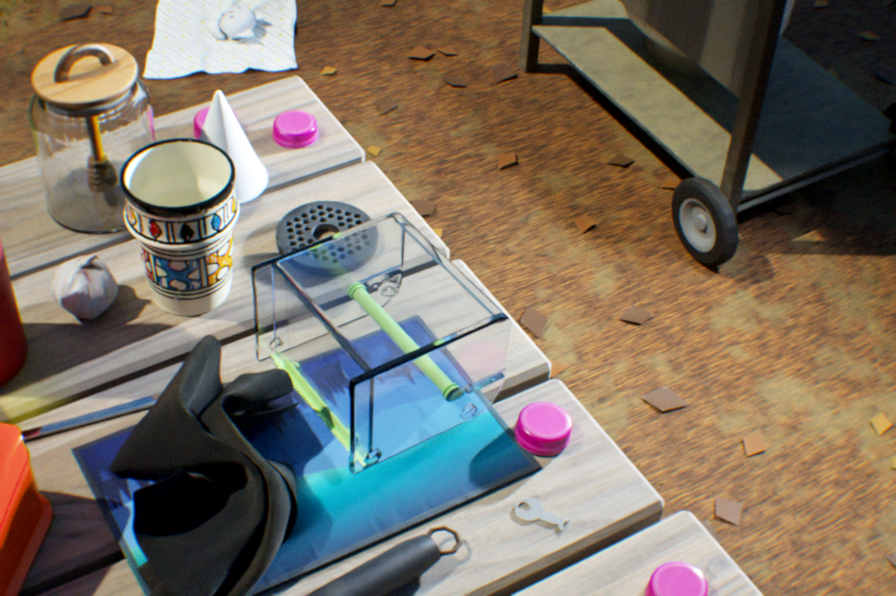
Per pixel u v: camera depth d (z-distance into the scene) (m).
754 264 2.211
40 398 0.974
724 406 1.983
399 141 2.402
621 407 1.974
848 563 1.787
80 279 1.007
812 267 2.212
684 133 2.276
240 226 1.117
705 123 2.300
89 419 0.955
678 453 1.915
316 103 1.244
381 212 1.137
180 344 1.018
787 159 2.240
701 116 2.314
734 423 1.960
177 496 0.876
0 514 0.816
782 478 1.889
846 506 1.857
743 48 1.980
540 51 2.628
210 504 0.905
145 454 0.899
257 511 0.861
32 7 2.662
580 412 0.988
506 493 0.931
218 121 1.101
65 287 1.007
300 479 0.927
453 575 0.881
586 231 2.250
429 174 2.339
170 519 0.893
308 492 0.919
